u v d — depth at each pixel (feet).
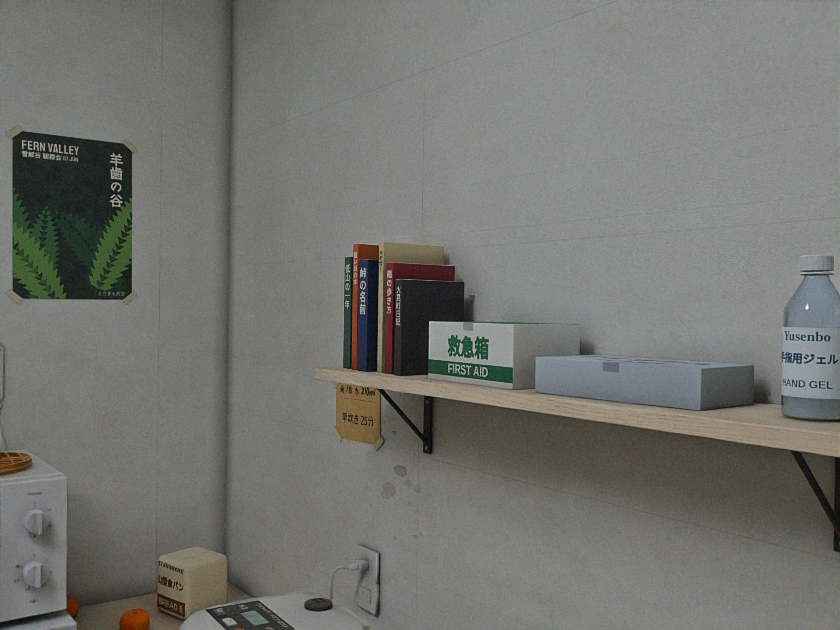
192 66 6.720
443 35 4.655
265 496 6.374
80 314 6.221
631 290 3.597
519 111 4.162
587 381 3.147
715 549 3.261
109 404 6.363
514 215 4.186
